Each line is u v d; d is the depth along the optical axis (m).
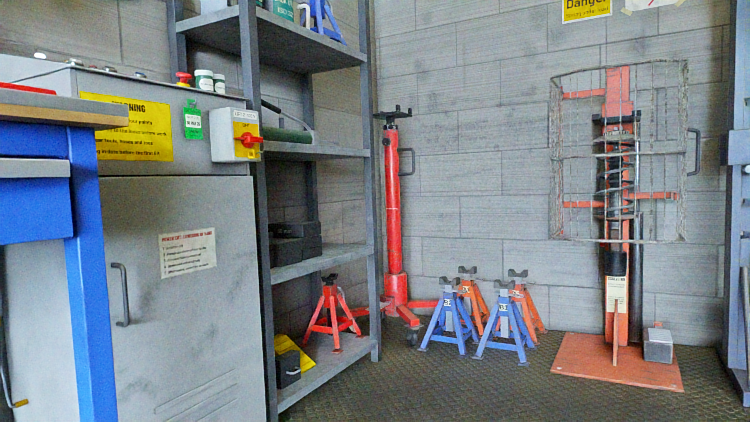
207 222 1.147
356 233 2.491
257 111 1.340
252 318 1.285
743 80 1.608
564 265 2.280
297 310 2.053
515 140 2.340
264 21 1.382
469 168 2.464
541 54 2.247
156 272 1.024
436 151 2.544
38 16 1.151
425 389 1.723
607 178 1.907
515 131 2.336
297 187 2.048
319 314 2.128
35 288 1.004
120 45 1.335
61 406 0.994
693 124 1.984
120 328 0.953
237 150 1.148
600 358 1.922
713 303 2.004
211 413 1.157
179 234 1.075
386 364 1.971
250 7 1.313
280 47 1.649
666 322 2.094
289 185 2.000
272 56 1.760
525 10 2.265
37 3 1.148
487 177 2.423
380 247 2.731
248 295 1.271
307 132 1.684
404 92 2.604
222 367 1.192
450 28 2.449
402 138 2.634
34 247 0.991
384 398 1.663
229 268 1.211
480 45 2.382
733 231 1.658
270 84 1.891
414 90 2.574
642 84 2.060
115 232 0.942
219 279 1.181
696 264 2.021
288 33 1.500
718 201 1.965
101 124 0.691
